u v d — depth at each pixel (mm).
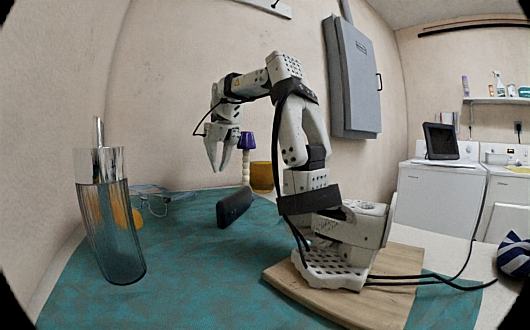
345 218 159
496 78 571
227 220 285
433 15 971
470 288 53
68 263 93
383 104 1214
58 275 66
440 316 52
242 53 604
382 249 176
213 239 248
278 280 148
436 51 1146
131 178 437
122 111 414
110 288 98
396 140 1395
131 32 391
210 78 552
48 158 124
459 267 95
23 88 54
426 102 1377
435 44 1131
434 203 805
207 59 540
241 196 336
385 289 109
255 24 622
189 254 201
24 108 63
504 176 356
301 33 747
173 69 486
